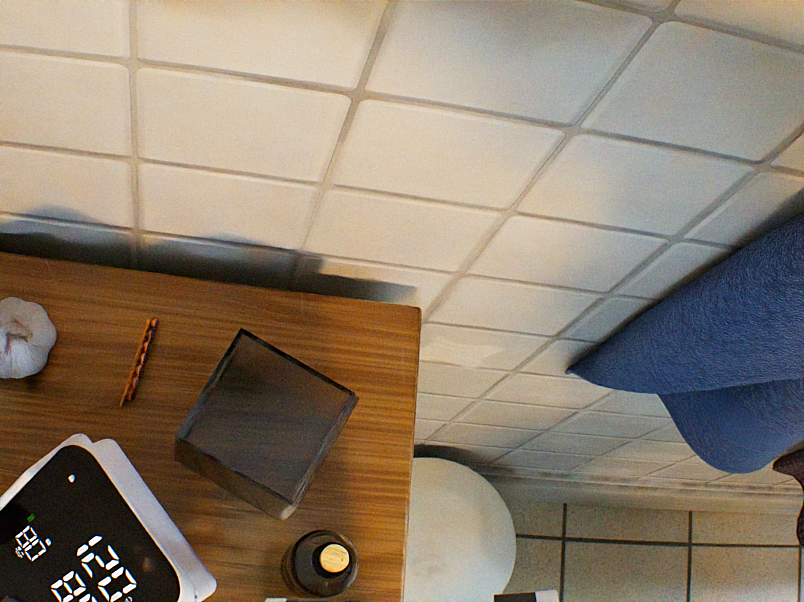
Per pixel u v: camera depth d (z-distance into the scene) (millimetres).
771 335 622
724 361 671
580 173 564
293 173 587
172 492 651
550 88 484
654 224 618
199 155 573
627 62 457
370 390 700
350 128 534
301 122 531
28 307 634
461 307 781
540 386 975
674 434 1138
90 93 512
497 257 684
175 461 658
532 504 1523
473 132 530
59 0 434
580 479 1394
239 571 643
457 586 1166
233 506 656
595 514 1537
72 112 532
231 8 438
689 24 424
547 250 668
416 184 591
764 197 572
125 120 538
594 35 439
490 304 771
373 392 700
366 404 696
